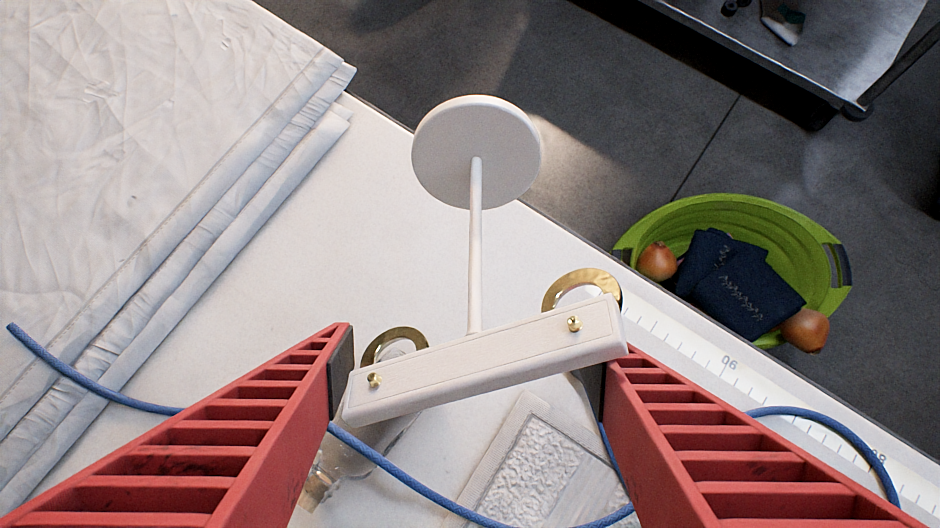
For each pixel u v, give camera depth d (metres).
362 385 0.159
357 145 0.438
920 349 1.296
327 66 0.452
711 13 1.365
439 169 0.213
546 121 1.473
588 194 1.411
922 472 0.367
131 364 0.384
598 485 0.360
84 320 0.391
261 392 0.129
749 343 0.394
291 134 0.436
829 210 1.398
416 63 1.526
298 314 0.399
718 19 1.360
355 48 1.541
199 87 0.446
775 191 1.413
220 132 0.435
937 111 1.479
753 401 0.381
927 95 1.494
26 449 0.367
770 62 1.331
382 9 1.579
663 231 1.290
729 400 0.381
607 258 0.411
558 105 1.487
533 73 1.516
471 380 0.144
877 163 1.435
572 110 1.482
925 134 1.460
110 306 0.394
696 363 0.388
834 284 1.342
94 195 0.419
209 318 0.398
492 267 0.409
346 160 0.434
